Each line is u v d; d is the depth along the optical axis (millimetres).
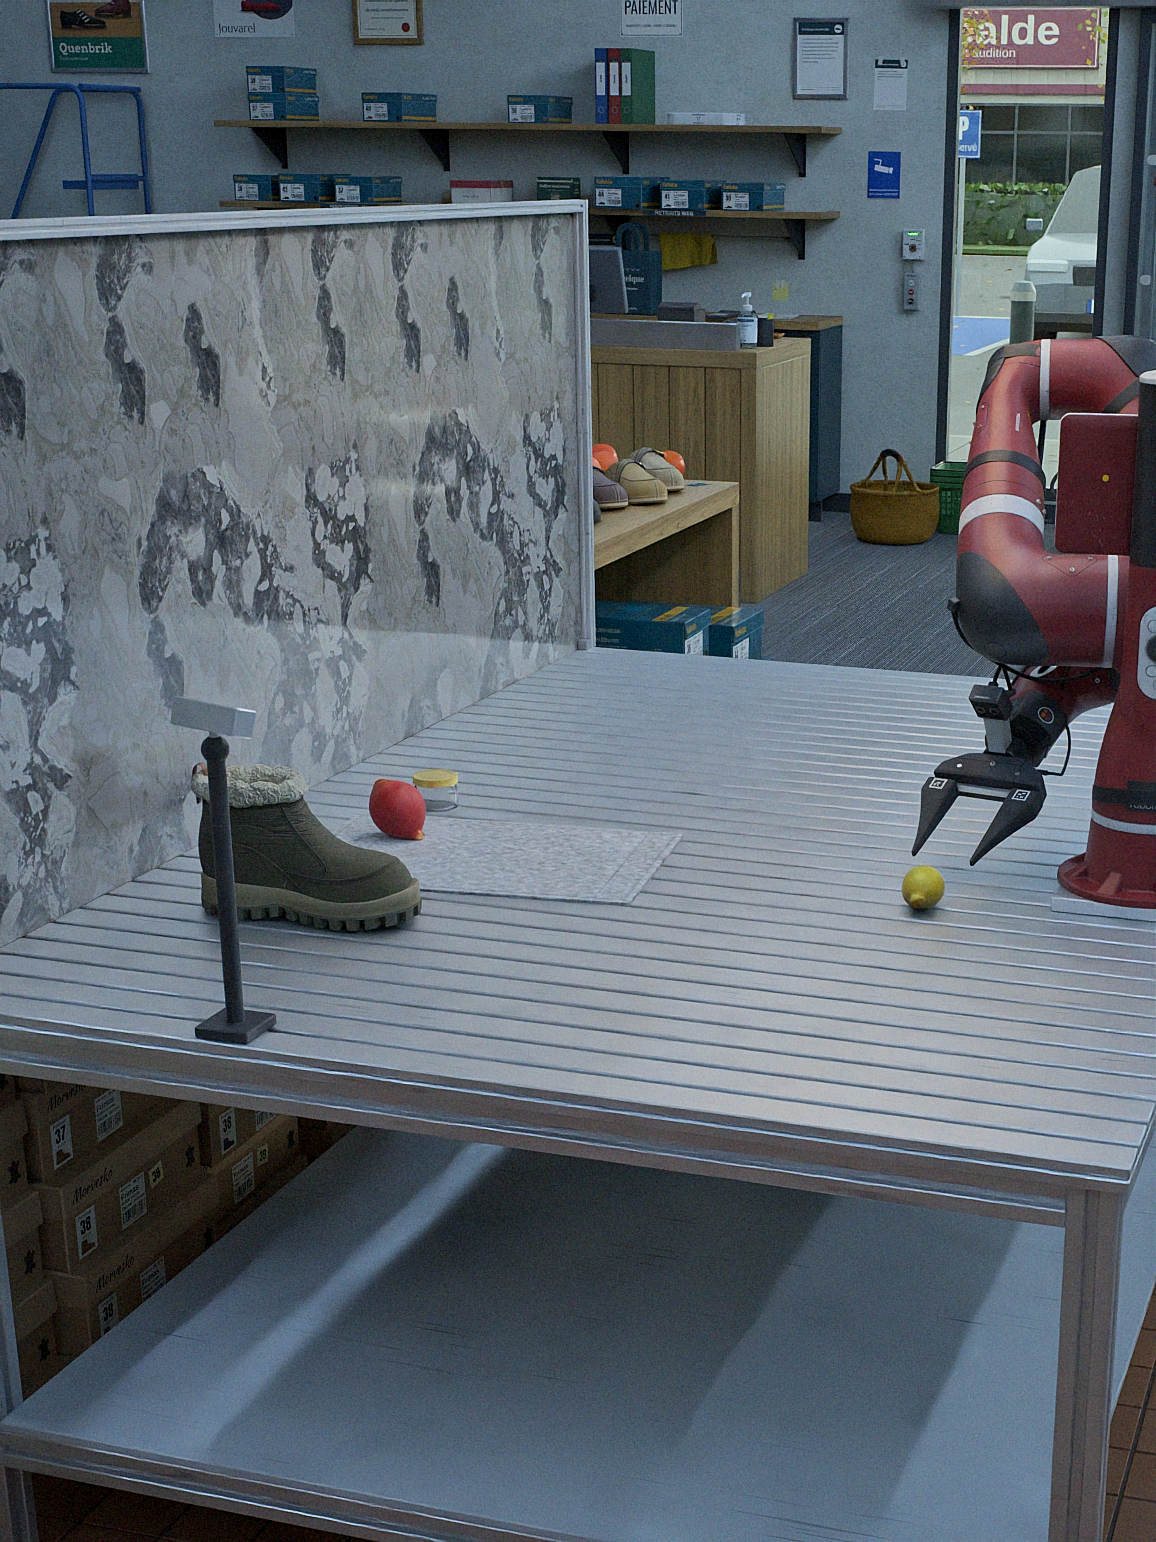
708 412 8122
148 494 2670
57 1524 2696
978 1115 2085
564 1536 2298
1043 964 2479
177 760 2792
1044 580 2636
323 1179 3076
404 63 10384
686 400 8131
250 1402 2526
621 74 9813
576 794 3121
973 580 2669
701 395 8110
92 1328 2816
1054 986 2415
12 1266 2709
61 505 2509
